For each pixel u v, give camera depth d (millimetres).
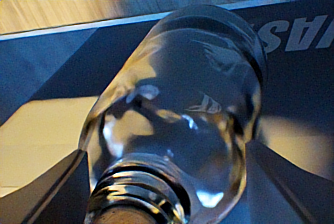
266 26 490
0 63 1592
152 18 288
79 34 1436
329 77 405
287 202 102
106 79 506
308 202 99
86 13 297
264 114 395
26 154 413
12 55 1558
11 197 111
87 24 304
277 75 427
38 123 483
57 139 453
